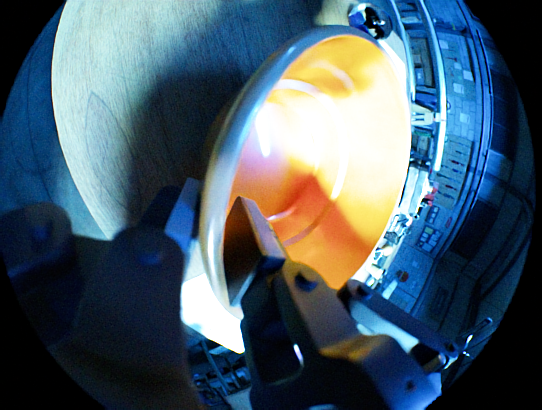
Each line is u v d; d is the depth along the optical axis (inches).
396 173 5.34
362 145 6.12
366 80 3.57
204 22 3.66
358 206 6.69
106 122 3.32
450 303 71.15
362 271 27.05
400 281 132.08
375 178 6.14
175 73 4.03
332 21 6.05
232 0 3.61
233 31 4.30
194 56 4.10
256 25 4.56
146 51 3.17
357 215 6.61
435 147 39.05
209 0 3.24
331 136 6.82
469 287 63.79
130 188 4.42
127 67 3.06
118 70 2.92
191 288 6.90
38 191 11.95
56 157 15.00
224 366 88.94
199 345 58.36
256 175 6.57
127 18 2.09
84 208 22.20
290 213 8.07
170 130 4.64
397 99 3.57
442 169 104.99
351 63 2.99
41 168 12.04
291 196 7.99
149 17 2.56
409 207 10.56
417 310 92.52
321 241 6.77
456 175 90.02
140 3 1.99
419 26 52.34
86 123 2.87
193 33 3.69
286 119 6.44
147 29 2.78
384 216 5.78
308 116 6.74
